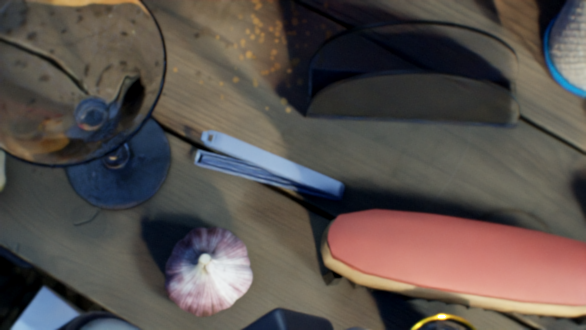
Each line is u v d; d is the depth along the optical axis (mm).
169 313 668
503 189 684
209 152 704
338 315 666
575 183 684
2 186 683
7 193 690
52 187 690
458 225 612
